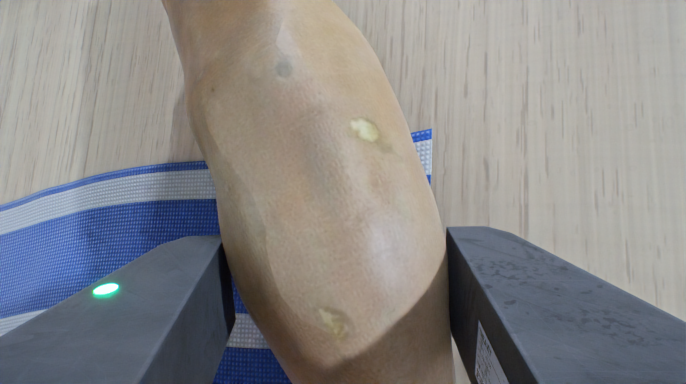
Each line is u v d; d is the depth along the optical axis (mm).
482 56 150
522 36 146
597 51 137
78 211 206
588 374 70
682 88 127
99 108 215
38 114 231
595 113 134
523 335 79
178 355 88
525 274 100
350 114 110
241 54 116
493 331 88
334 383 105
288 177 107
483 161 144
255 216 106
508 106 144
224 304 122
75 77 225
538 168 137
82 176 211
